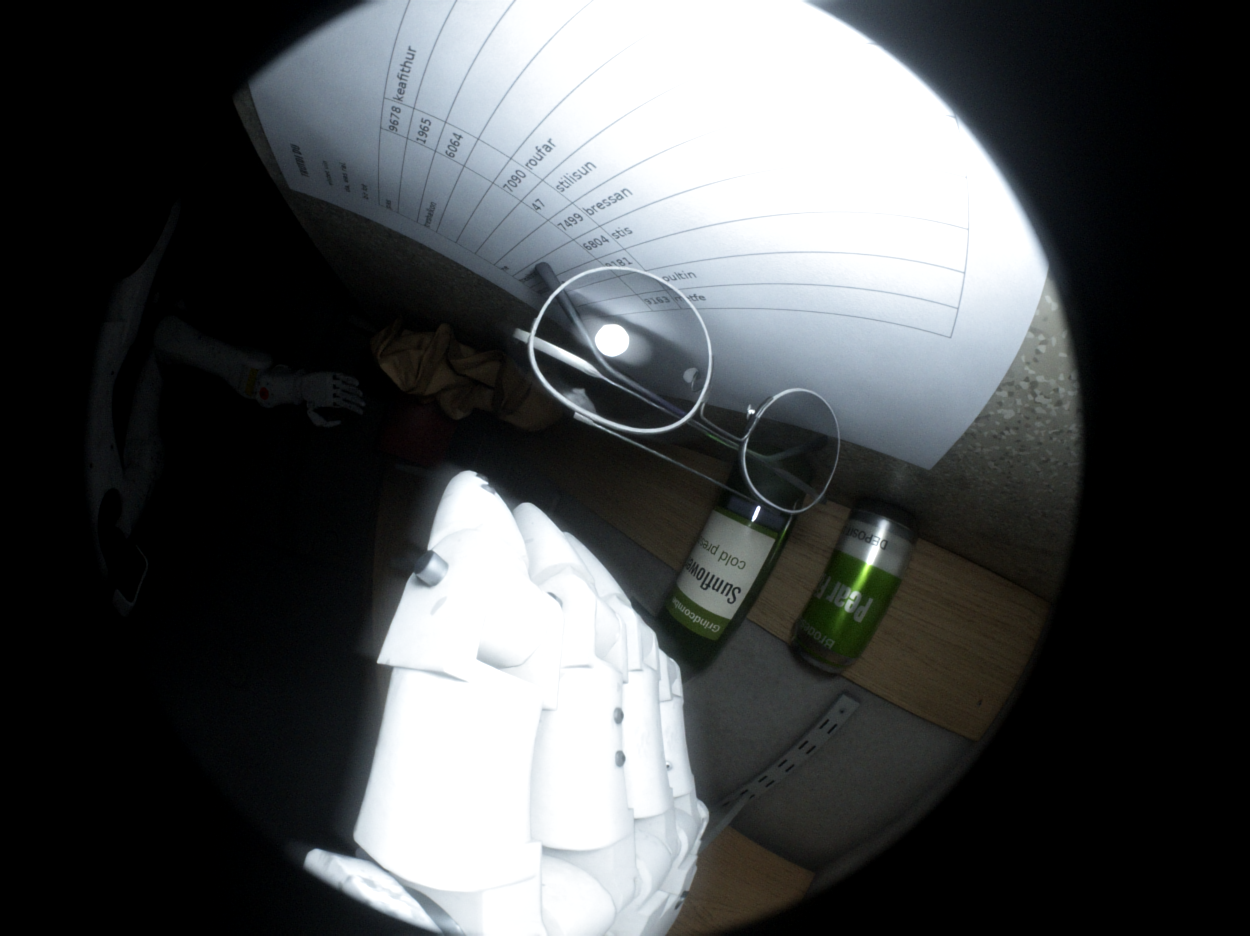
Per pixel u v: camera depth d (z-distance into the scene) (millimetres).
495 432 897
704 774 176
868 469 102
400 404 527
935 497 68
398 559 414
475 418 1129
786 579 222
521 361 281
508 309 142
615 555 415
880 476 99
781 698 176
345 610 1176
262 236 581
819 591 146
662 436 371
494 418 947
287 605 878
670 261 59
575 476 523
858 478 122
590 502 472
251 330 775
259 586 805
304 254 862
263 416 988
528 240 71
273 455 1075
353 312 1188
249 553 905
